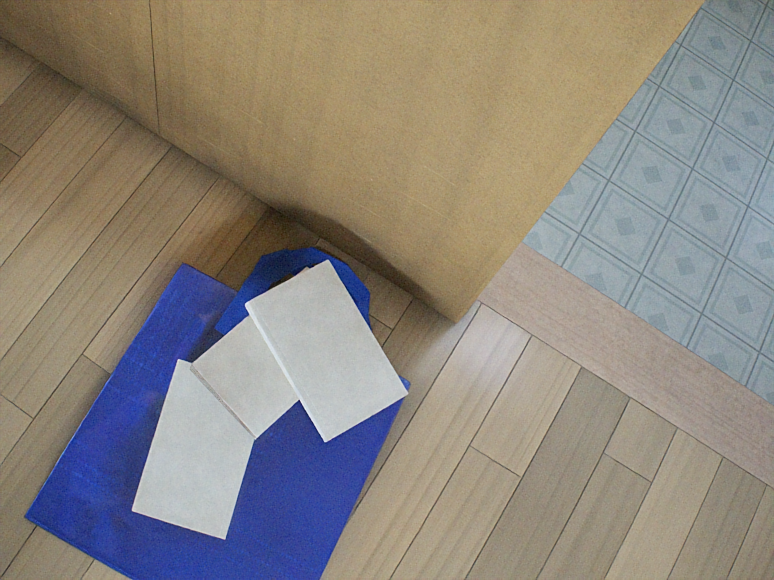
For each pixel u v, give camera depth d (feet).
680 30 1.867
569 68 2.158
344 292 3.389
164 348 3.388
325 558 3.257
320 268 3.389
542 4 2.032
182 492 3.189
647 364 3.808
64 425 3.298
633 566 3.480
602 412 3.695
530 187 2.654
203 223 3.688
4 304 3.418
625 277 3.941
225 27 2.817
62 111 3.759
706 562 3.535
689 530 3.573
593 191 4.070
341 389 3.293
